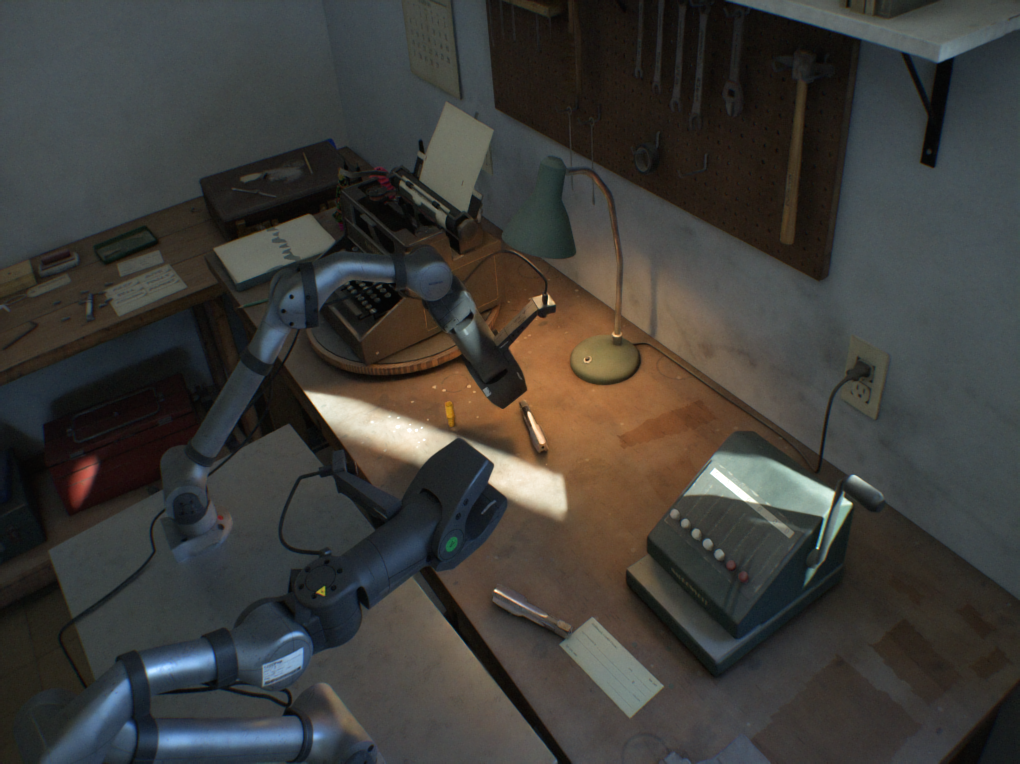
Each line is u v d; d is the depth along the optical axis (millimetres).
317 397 1803
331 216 2436
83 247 2650
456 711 1183
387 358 1817
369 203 1946
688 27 1423
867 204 1273
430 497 1027
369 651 1270
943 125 1123
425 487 1027
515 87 1947
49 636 2511
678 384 1734
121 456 2659
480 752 1135
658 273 1771
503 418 1699
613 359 1769
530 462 1596
